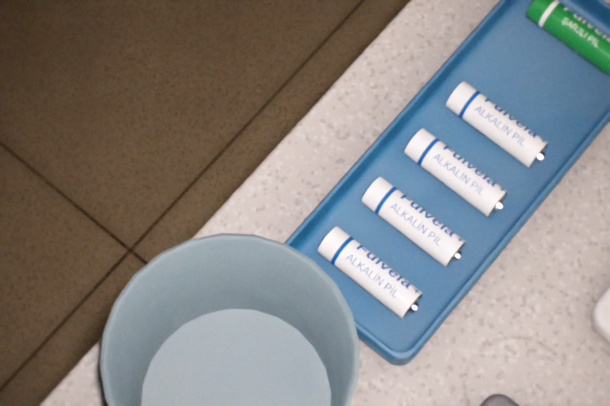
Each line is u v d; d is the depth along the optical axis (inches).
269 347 24.62
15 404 58.22
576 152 25.51
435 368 24.67
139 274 22.02
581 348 24.86
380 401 24.44
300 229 24.87
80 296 59.93
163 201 61.56
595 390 24.59
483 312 25.05
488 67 26.68
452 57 26.14
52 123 62.77
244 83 63.68
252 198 25.73
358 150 26.12
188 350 24.57
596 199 25.87
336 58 64.23
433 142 25.44
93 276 60.26
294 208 25.68
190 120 62.97
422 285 25.11
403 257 25.29
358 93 26.54
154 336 24.00
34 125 62.72
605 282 25.30
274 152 26.08
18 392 58.40
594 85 26.59
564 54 26.81
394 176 25.84
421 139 25.44
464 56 26.62
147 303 22.88
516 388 24.57
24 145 62.36
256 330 24.72
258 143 62.64
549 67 26.71
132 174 61.98
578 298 25.18
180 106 63.20
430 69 26.75
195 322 24.75
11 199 61.44
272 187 25.82
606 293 24.76
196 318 24.78
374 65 26.75
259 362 24.52
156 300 23.09
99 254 60.62
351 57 64.26
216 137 62.70
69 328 59.42
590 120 26.33
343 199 25.62
